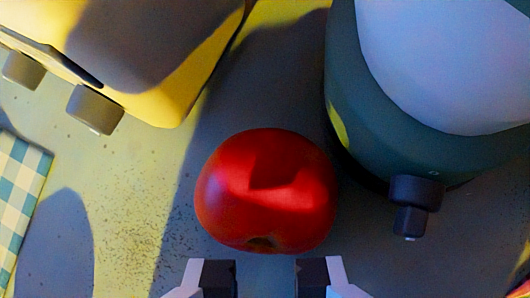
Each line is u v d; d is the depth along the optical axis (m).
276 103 0.226
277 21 0.237
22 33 0.114
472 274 0.192
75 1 0.106
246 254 0.212
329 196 0.166
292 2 0.238
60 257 0.226
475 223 0.197
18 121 0.251
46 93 0.251
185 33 0.171
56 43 0.111
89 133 0.240
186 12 0.163
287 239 0.165
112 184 0.231
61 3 0.104
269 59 0.232
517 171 0.199
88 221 0.228
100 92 0.174
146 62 0.153
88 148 0.238
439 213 0.202
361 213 0.208
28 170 0.240
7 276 0.228
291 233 0.163
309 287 0.109
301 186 0.159
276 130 0.175
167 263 0.217
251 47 0.235
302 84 0.227
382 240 0.203
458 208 0.200
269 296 0.206
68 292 0.221
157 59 0.160
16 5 0.106
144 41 0.145
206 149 0.227
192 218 0.220
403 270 0.199
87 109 0.171
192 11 0.167
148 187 0.227
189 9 0.164
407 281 0.197
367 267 0.202
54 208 0.233
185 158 0.227
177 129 0.231
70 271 0.224
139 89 0.161
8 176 0.242
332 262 0.119
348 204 0.210
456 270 0.194
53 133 0.244
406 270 0.198
